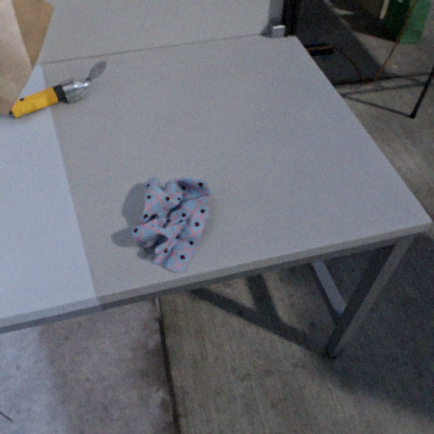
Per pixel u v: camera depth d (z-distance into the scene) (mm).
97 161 975
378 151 998
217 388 1387
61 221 865
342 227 857
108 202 897
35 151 995
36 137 1026
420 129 2205
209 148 1004
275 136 1031
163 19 1222
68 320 1534
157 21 1222
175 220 826
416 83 2467
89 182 933
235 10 1256
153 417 1332
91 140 1020
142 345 1476
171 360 1444
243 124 1060
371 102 2346
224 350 1466
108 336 1497
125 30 1218
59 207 888
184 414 1337
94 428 1309
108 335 1499
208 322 1529
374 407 1349
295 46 1289
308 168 962
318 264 1423
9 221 864
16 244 829
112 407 1349
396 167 2028
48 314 760
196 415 1336
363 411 1342
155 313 1551
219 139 1025
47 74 1194
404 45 2740
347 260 1698
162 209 848
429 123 2237
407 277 1650
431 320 1537
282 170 958
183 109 1097
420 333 1506
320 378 1408
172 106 1104
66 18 1148
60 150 997
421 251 1726
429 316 1547
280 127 1052
